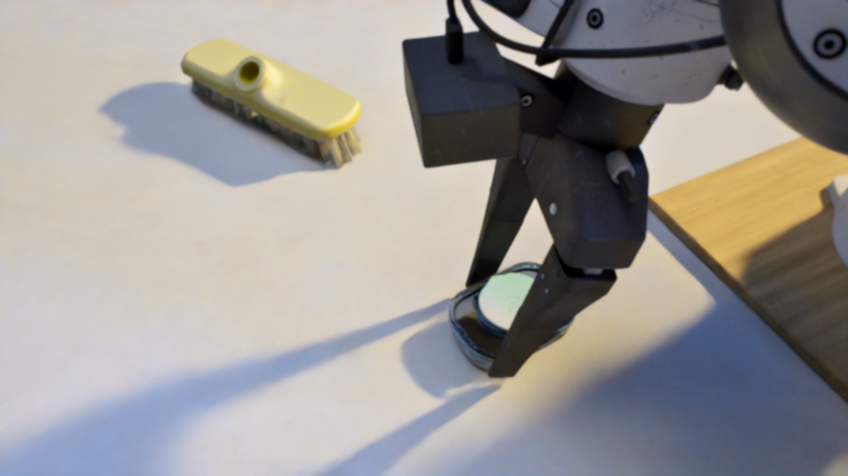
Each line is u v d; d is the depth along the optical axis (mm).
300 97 586
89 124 639
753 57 173
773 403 431
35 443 415
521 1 291
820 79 154
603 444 413
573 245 313
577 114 310
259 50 728
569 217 315
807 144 594
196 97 668
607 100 299
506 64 311
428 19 773
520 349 406
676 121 637
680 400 433
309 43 738
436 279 504
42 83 687
